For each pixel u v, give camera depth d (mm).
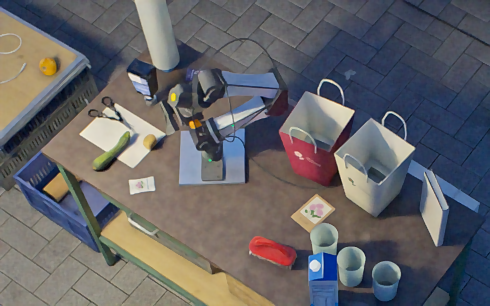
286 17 4353
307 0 4401
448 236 2915
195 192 2977
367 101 4141
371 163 2944
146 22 2940
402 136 4060
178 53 3143
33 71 3775
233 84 2724
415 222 2936
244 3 4388
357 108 4130
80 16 4344
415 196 2979
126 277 3739
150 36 2998
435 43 4293
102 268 3756
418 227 2928
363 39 4300
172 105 2710
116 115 3098
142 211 2944
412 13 4372
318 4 4390
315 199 2969
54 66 3724
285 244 2896
